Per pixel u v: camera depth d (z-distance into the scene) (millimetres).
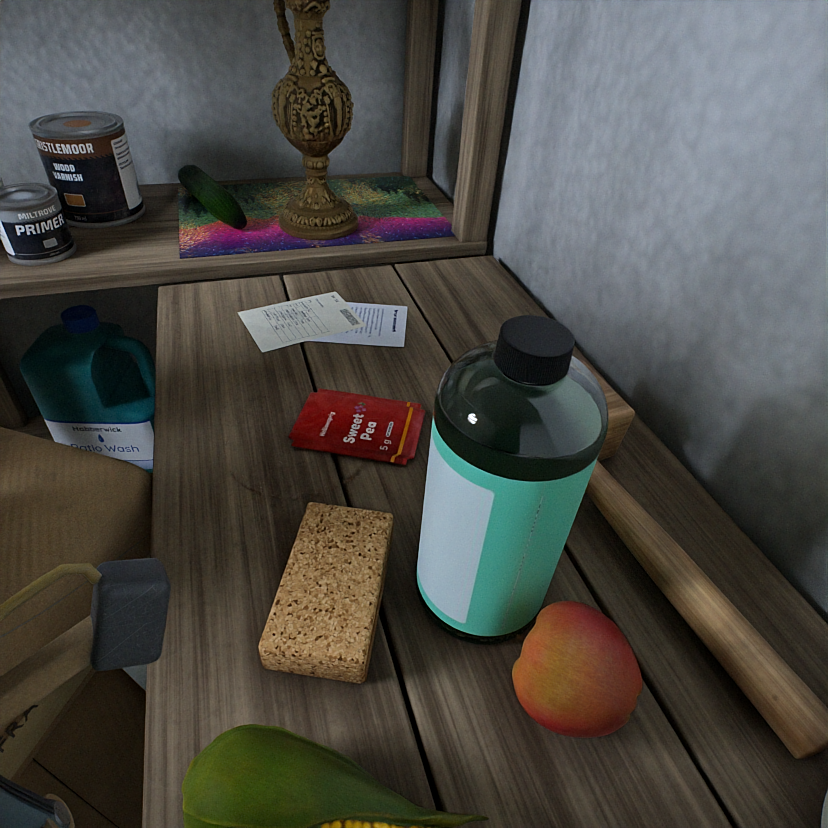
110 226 767
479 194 755
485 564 304
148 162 885
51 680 151
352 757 310
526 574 311
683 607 367
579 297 631
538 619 319
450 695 339
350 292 692
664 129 475
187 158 898
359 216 839
